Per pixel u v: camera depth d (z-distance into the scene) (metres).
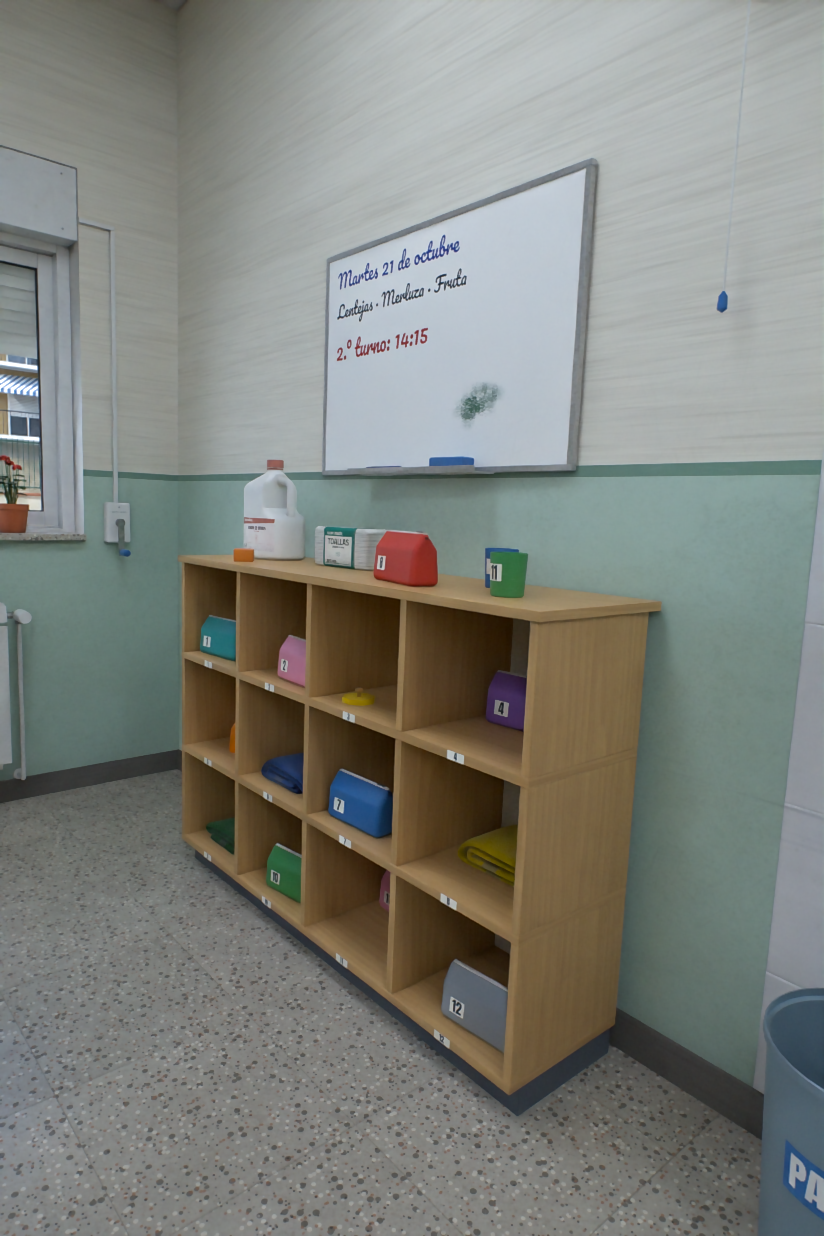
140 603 3.083
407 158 1.982
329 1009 1.735
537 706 1.308
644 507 1.528
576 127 1.593
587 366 1.608
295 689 1.902
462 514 1.911
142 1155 1.329
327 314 2.248
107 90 2.762
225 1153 1.339
